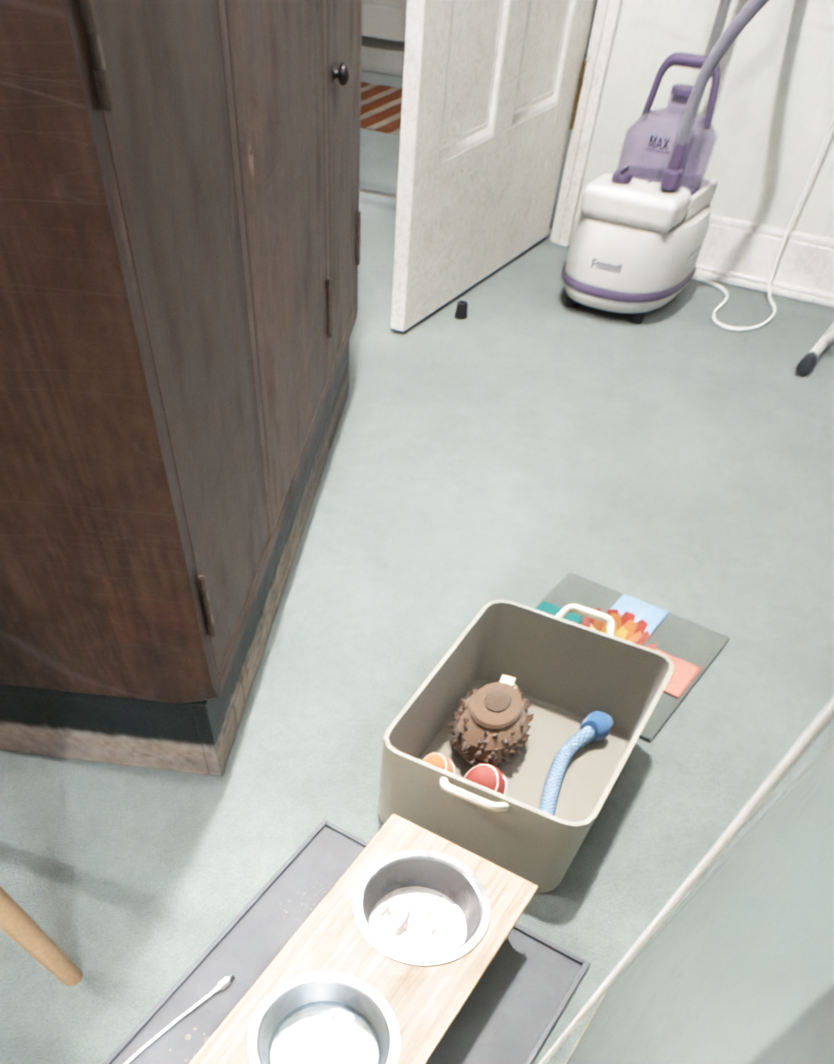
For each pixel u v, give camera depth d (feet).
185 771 2.871
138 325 1.519
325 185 2.953
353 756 2.920
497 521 3.778
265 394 2.530
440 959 2.049
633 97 4.977
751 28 4.472
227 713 2.801
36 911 2.542
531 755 2.893
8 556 2.070
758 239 5.117
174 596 2.102
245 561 2.585
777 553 3.624
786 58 4.481
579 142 5.268
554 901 2.557
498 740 2.698
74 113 1.229
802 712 3.041
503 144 4.741
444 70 3.979
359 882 2.188
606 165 5.312
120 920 2.522
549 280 5.411
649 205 4.457
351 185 3.463
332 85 2.831
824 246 4.967
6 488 1.879
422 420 4.329
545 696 3.013
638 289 4.781
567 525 3.757
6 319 1.527
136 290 1.488
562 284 5.371
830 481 3.966
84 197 1.327
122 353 1.549
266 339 2.447
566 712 3.014
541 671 2.922
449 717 3.002
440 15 3.759
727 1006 0.922
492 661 3.007
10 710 2.704
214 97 1.735
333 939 2.096
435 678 2.571
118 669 2.407
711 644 3.238
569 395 4.484
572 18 4.661
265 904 2.539
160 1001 2.332
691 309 5.135
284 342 2.679
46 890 2.588
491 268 5.382
